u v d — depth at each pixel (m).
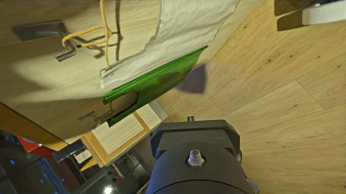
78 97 0.306
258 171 1.171
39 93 0.228
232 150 0.141
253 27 0.700
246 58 0.796
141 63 0.306
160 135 0.186
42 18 0.151
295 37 0.611
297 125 0.782
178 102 1.500
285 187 1.055
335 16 0.386
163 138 0.169
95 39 0.217
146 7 0.233
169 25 0.255
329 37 0.544
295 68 0.664
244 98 0.929
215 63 0.952
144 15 0.245
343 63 0.551
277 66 0.710
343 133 0.658
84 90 0.301
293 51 0.639
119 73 0.287
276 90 0.769
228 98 1.019
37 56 0.179
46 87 0.228
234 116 1.062
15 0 0.127
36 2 0.138
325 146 0.736
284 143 0.888
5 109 0.210
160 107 1.823
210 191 0.076
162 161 0.116
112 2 0.188
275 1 0.599
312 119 0.717
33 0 0.135
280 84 0.741
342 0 0.372
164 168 0.104
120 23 0.224
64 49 0.196
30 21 0.147
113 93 0.328
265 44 0.700
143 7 0.229
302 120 0.752
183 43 0.367
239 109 0.999
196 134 0.170
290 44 0.634
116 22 0.218
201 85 1.143
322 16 0.407
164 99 1.678
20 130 0.267
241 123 1.048
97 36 0.215
